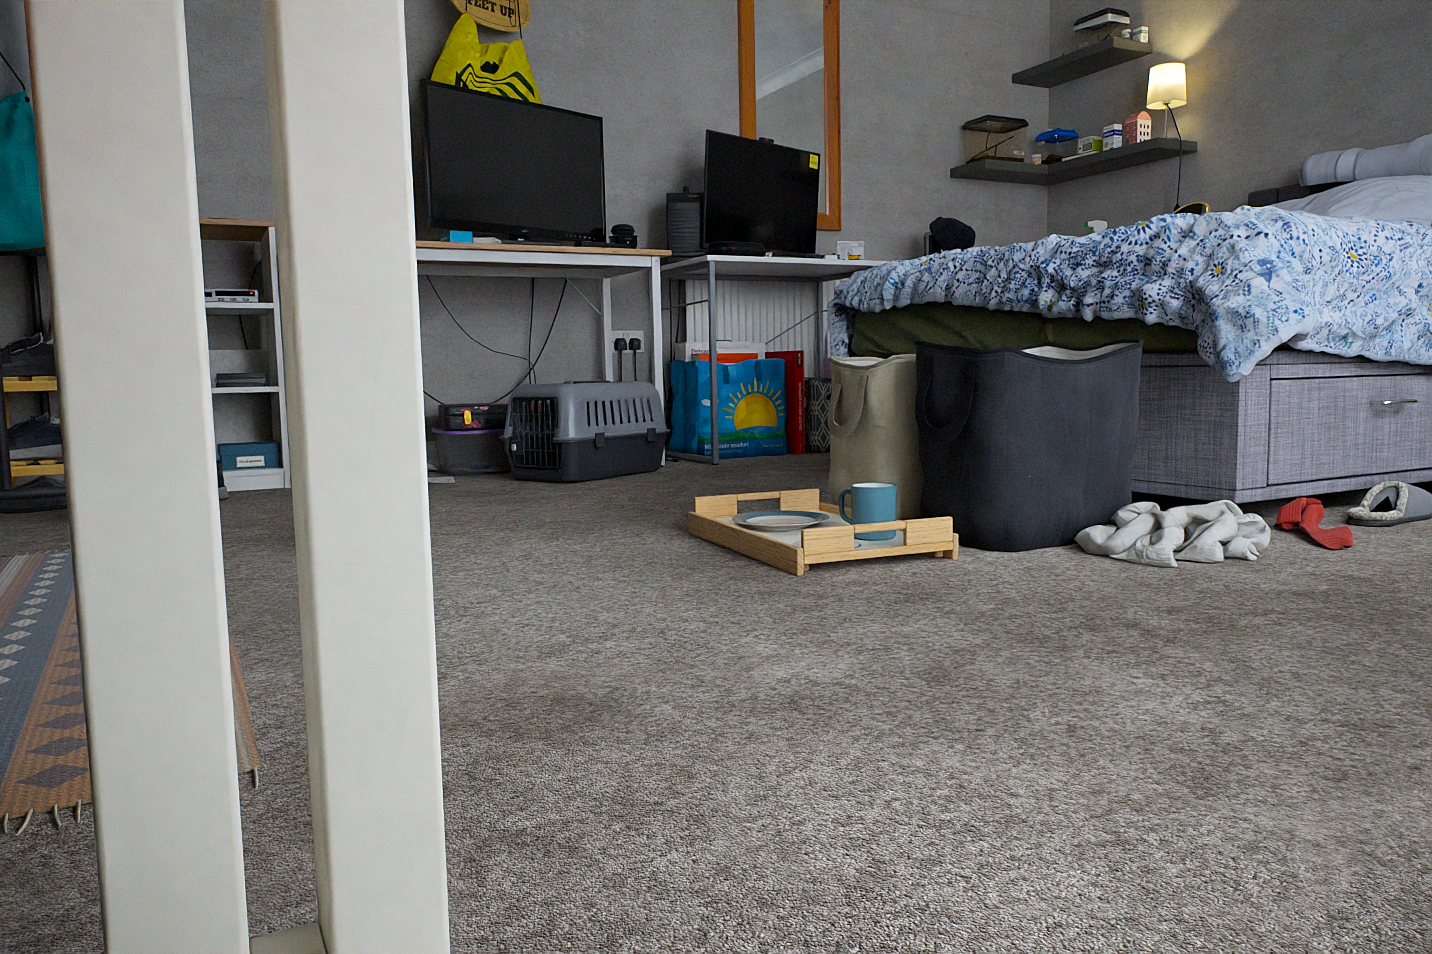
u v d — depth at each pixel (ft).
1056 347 7.019
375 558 1.126
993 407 5.946
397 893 1.166
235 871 1.087
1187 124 14.134
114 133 0.985
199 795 1.065
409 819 1.166
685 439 12.752
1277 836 2.390
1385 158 11.383
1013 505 5.970
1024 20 15.969
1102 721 3.172
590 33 12.858
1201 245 6.618
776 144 13.184
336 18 1.065
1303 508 6.622
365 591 1.124
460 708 3.420
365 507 1.117
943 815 2.534
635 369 13.419
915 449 6.839
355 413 1.104
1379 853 2.300
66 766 2.940
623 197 13.226
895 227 15.181
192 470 1.038
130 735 1.032
